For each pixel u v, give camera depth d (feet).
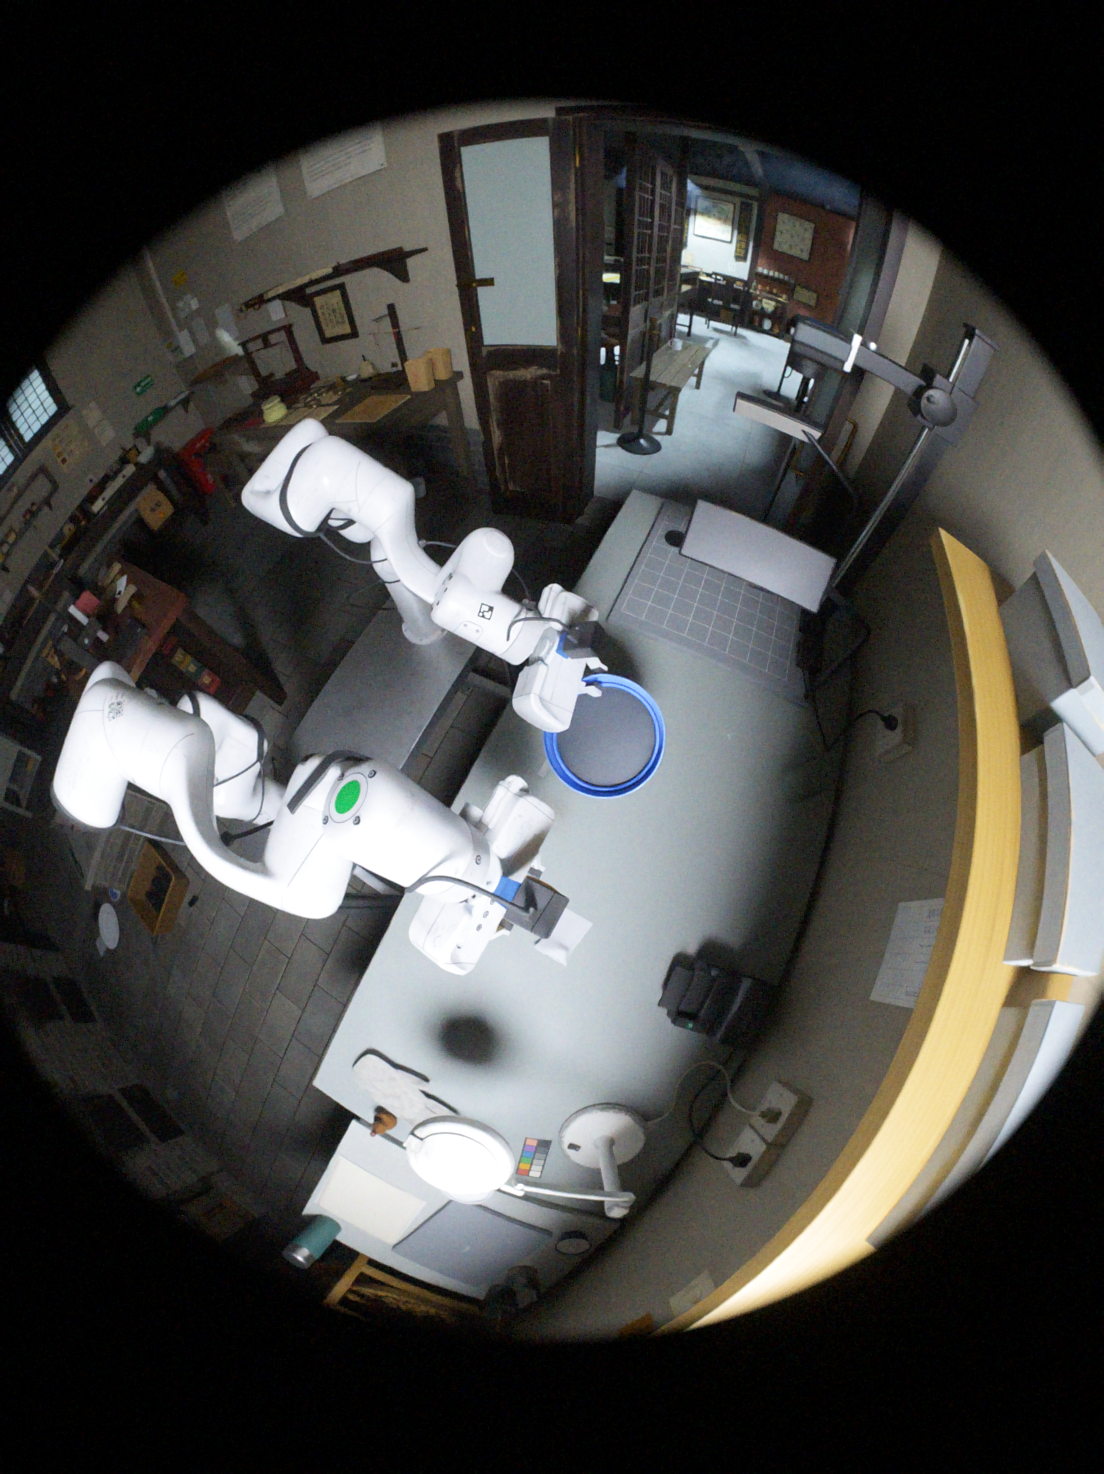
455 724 5.477
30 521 3.341
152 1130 1.993
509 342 3.941
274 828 0.916
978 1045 0.310
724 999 1.787
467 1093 1.813
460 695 5.641
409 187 1.827
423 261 3.086
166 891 4.400
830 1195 0.252
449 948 1.091
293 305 3.860
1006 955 0.372
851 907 1.783
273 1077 3.500
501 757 2.650
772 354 12.226
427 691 3.082
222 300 3.481
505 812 1.283
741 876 2.287
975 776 0.551
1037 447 0.631
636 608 2.971
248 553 7.273
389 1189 1.415
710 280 12.051
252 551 7.283
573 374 4.205
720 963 2.086
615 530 3.415
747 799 2.473
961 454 1.415
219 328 4.216
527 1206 1.405
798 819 2.397
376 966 2.145
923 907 1.202
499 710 5.545
